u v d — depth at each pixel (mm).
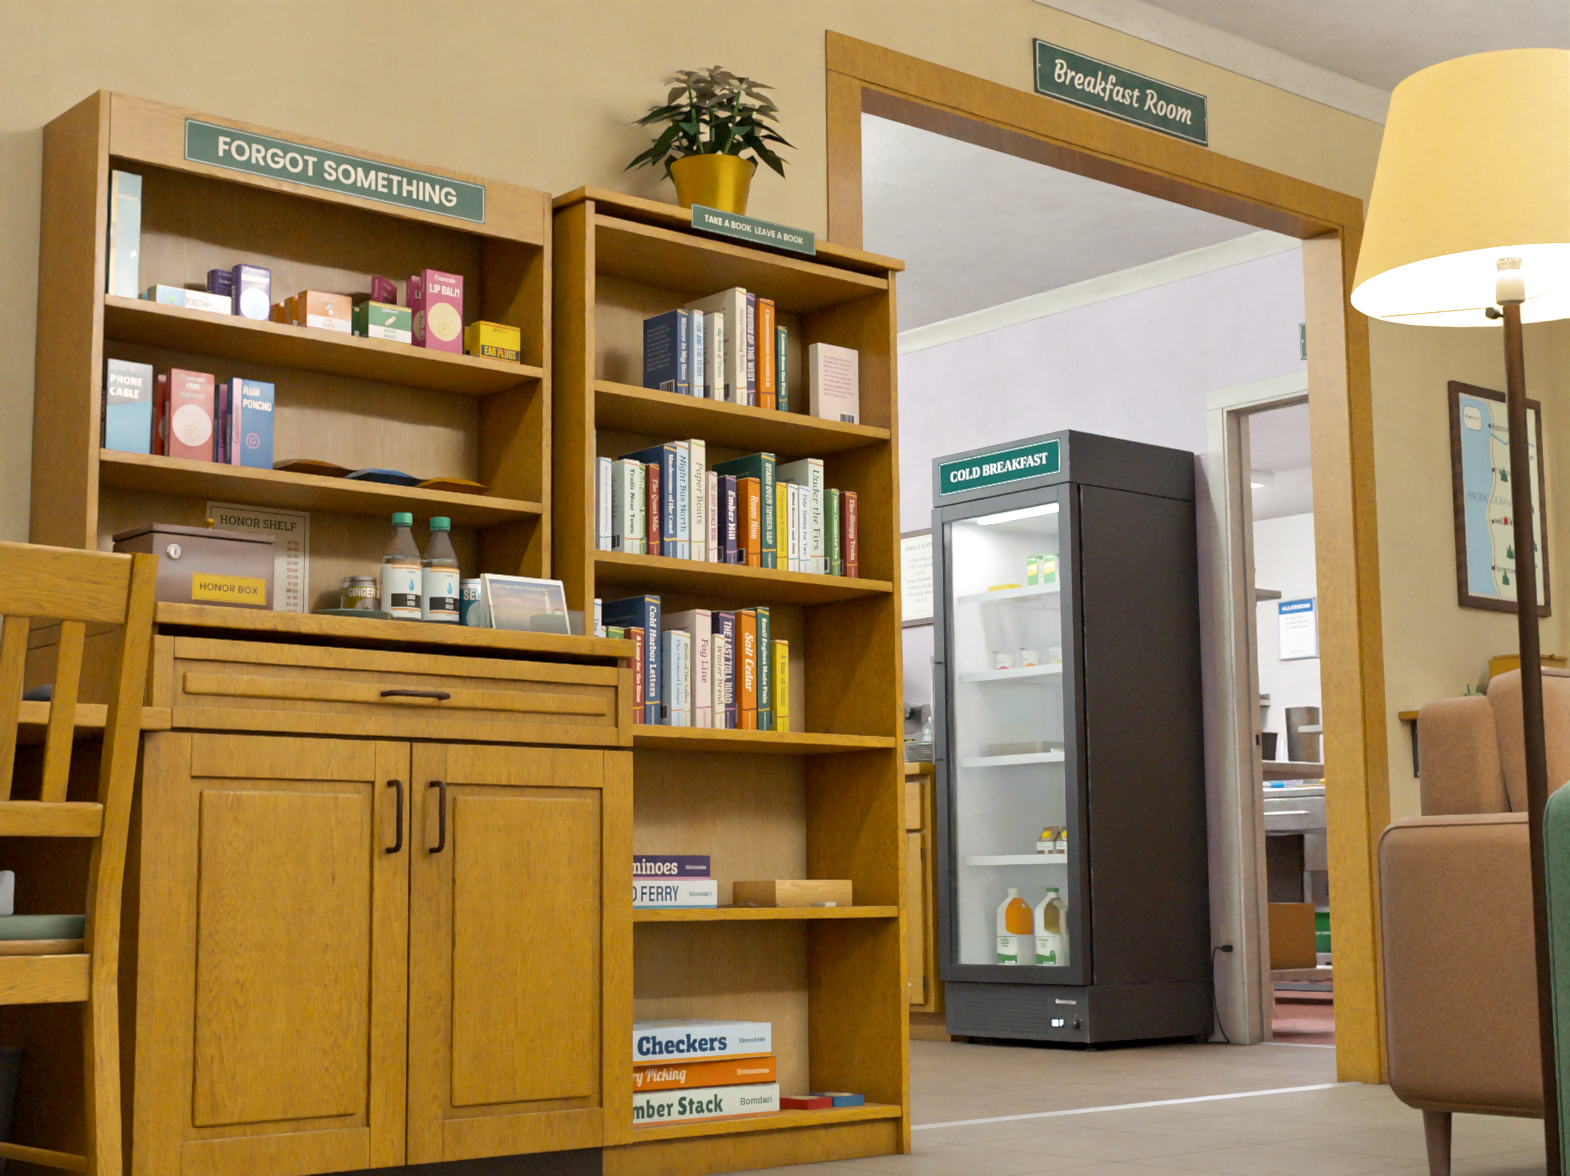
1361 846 5743
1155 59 5521
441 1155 3387
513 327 3973
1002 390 8256
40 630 3487
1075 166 5407
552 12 4337
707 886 4045
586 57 4379
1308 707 7838
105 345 3659
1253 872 7292
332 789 3344
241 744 3248
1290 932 7686
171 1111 3120
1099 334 7914
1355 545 5838
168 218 3756
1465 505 6165
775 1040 4403
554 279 4042
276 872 3264
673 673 4043
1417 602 5992
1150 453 7372
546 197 4006
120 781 2726
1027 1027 7079
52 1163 2765
